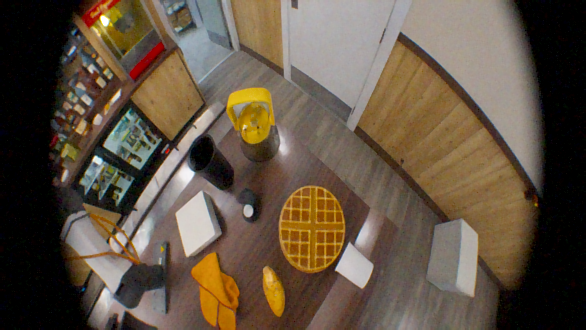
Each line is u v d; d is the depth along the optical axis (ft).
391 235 1.171
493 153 1.926
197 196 1.232
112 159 2.841
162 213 1.336
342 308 0.961
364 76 4.128
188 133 2.392
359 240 1.240
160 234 1.164
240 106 1.949
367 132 5.415
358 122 5.477
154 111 3.979
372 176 5.220
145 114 3.673
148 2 2.951
